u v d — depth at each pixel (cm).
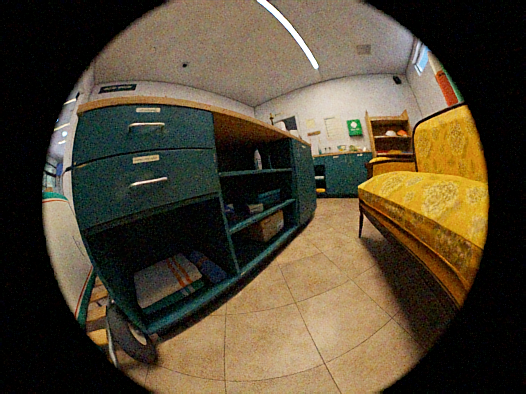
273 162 115.8
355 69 141.1
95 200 14.2
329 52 113.8
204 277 58.3
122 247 45.2
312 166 147.2
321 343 25.4
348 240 91.7
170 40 48.4
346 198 229.8
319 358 19.3
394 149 170.1
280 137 99.5
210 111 43.3
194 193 41.0
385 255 59.4
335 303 42.3
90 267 18.4
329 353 20.1
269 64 163.7
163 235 71.9
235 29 69.3
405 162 62.1
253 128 72.9
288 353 24.2
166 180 30.6
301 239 110.4
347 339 23.0
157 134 28.5
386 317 23.1
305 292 53.9
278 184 118.1
